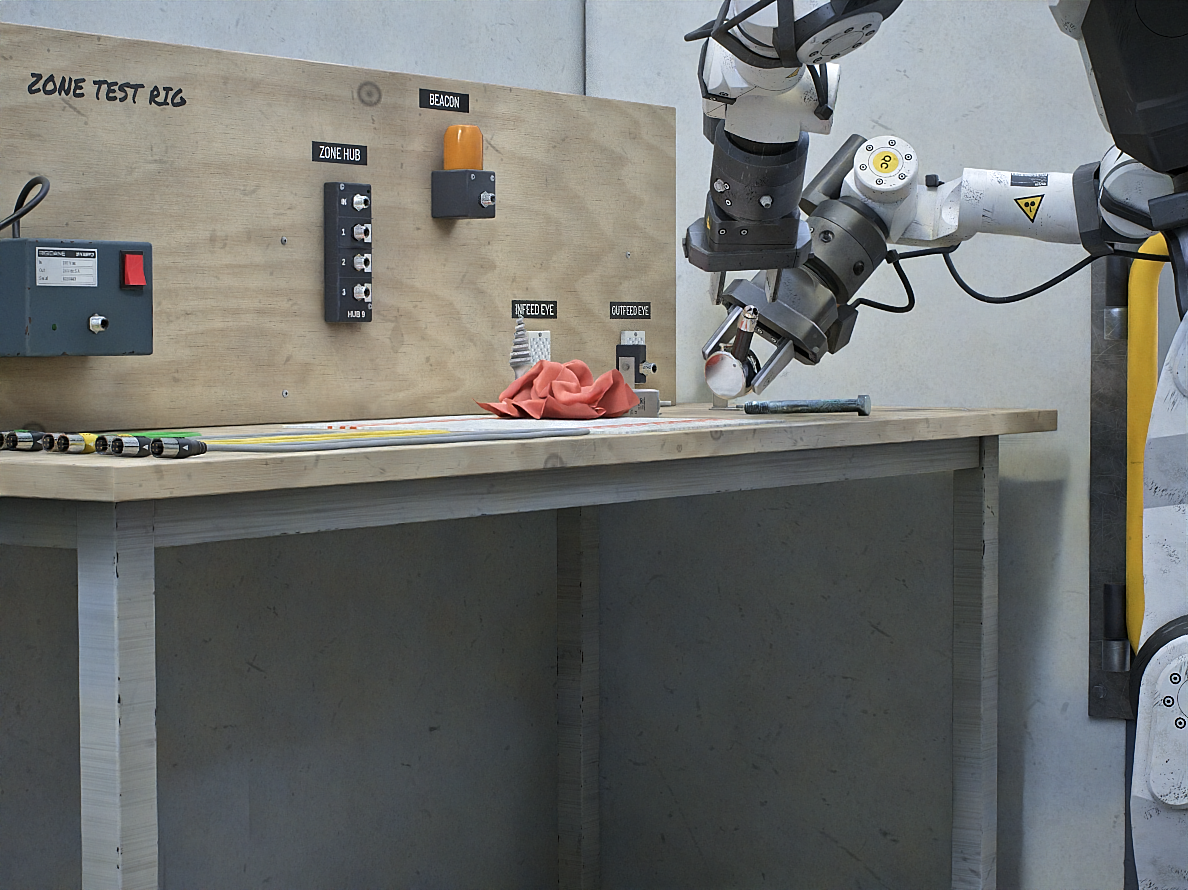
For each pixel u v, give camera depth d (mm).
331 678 3005
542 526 3341
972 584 2935
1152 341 2908
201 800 2829
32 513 1863
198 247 2426
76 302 2191
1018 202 2621
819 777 3224
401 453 1987
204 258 2433
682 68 3301
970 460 2904
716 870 3317
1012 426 2866
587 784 3270
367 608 3055
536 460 2132
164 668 2778
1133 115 2242
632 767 3387
